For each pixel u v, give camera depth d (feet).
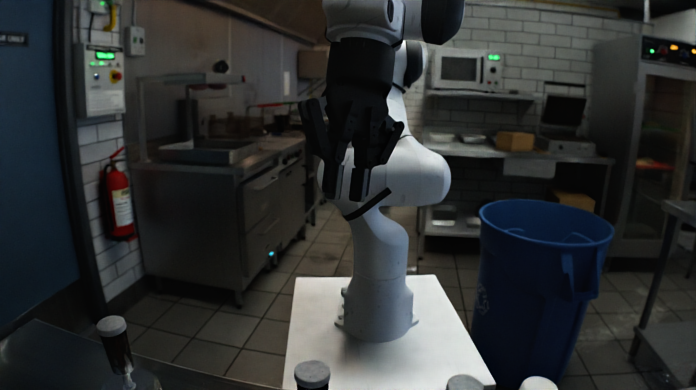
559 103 9.360
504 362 5.155
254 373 5.574
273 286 8.353
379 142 1.490
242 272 7.106
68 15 5.074
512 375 5.111
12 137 4.550
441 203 11.506
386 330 2.474
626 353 5.672
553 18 9.768
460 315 7.304
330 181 1.327
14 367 1.514
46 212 5.277
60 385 1.487
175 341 6.166
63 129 5.451
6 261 4.460
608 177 8.560
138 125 6.790
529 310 4.805
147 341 6.059
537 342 4.804
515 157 8.793
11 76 4.409
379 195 2.284
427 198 2.315
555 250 4.454
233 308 7.383
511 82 10.388
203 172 6.696
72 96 5.429
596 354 5.767
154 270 7.426
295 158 9.749
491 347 5.308
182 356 5.795
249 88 12.555
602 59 9.193
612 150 8.702
